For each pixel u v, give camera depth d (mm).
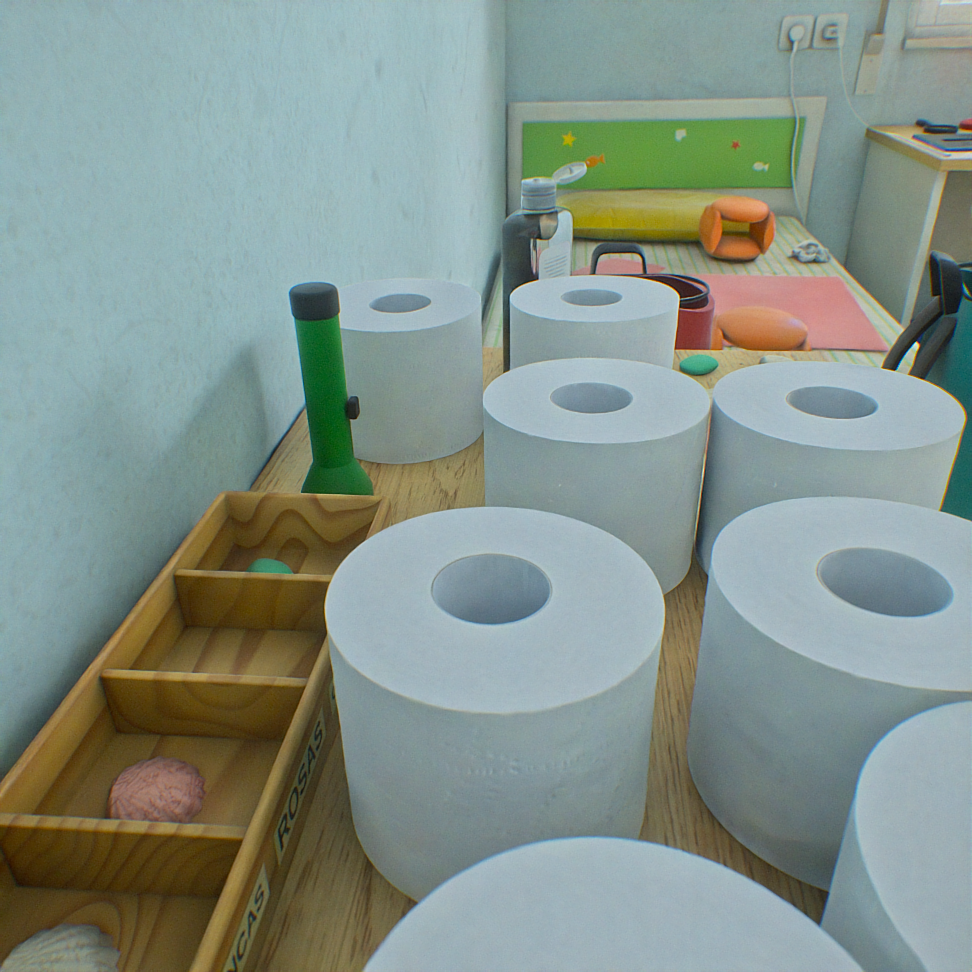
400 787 284
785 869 317
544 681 267
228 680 358
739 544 333
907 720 250
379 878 319
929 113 2486
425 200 1252
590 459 411
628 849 215
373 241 935
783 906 201
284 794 312
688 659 421
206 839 293
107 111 403
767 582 310
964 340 929
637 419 431
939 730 246
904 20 2383
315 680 351
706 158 2564
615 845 216
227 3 535
